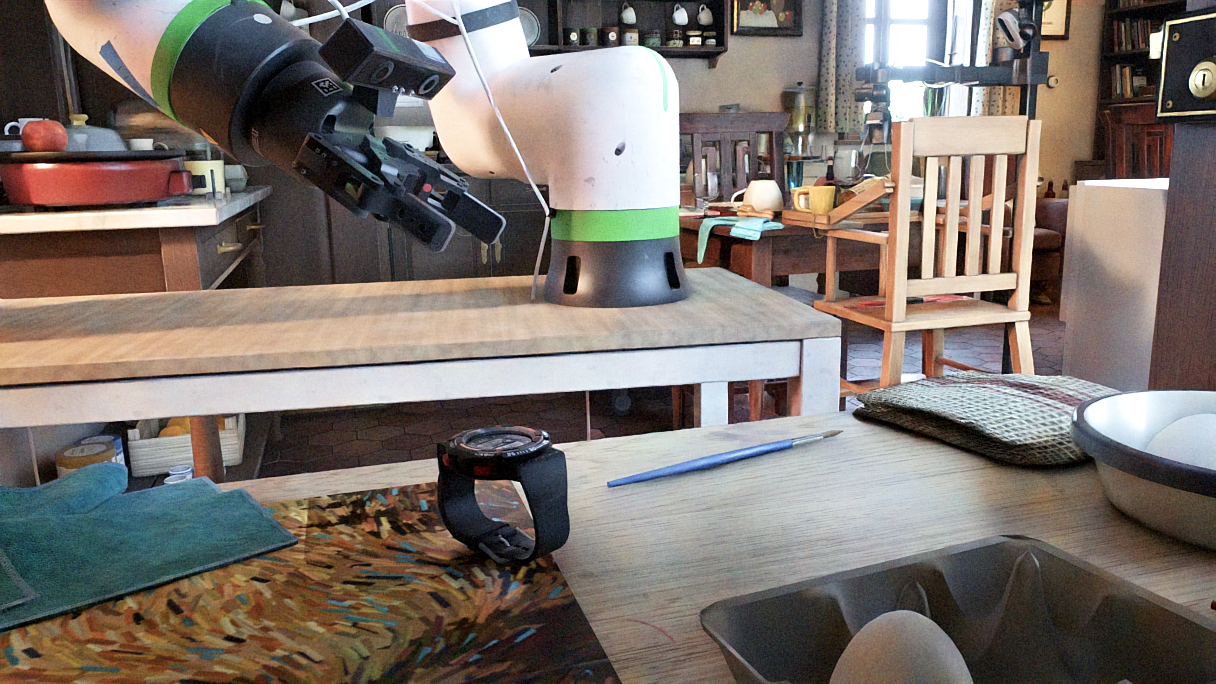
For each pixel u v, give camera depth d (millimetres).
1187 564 415
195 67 584
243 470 2355
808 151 5593
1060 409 588
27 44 2661
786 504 496
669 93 887
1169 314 832
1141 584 397
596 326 799
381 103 602
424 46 632
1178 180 812
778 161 3087
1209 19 743
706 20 5076
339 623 379
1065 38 5940
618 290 889
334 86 600
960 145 1869
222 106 585
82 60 2928
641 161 876
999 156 1908
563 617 379
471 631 370
